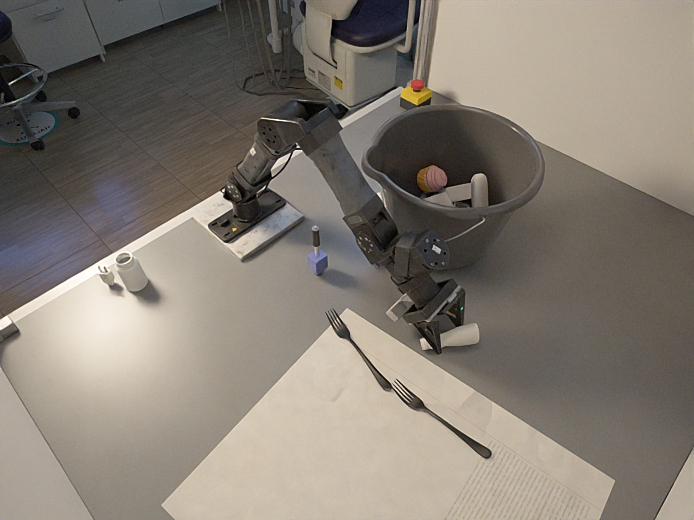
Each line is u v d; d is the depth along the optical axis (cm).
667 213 120.5
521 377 92.4
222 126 263.7
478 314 101.5
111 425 86.5
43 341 97.5
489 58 135.8
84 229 214.6
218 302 103.5
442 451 83.5
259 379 92.2
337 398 89.7
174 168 241.2
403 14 211.5
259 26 339.3
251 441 84.7
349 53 209.1
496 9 126.5
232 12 353.5
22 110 254.9
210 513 77.4
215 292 105.2
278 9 356.6
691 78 104.2
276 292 105.2
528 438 84.9
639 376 92.5
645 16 103.9
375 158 100.4
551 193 125.3
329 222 118.7
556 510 77.6
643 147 119.3
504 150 106.5
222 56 312.5
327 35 207.8
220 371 93.2
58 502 66.3
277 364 94.2
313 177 129.4
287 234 116.2
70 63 293.4
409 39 209.7
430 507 77.9
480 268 109.4
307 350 96.1
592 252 112.4
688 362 94.3
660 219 119.2
